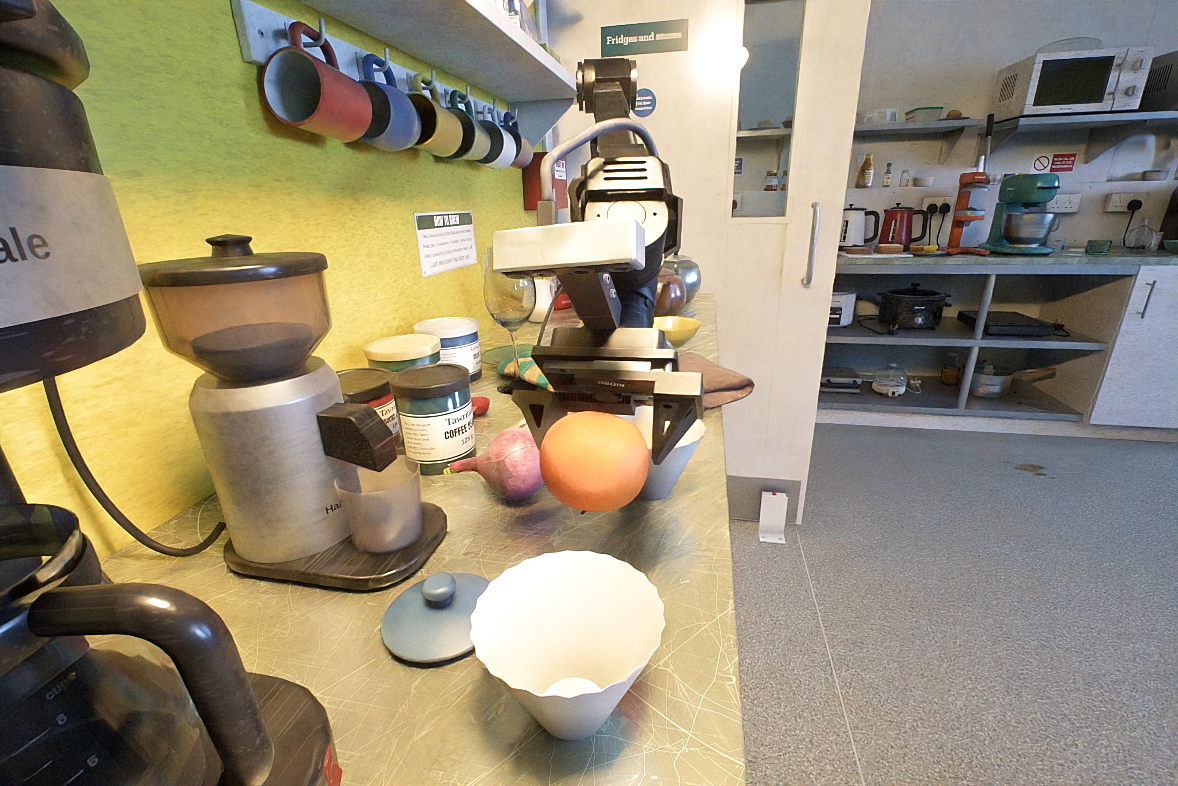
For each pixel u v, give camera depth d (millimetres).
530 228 308
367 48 783
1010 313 2807
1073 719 1230
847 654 1425
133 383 481
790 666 1394
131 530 440
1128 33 2476
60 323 144
